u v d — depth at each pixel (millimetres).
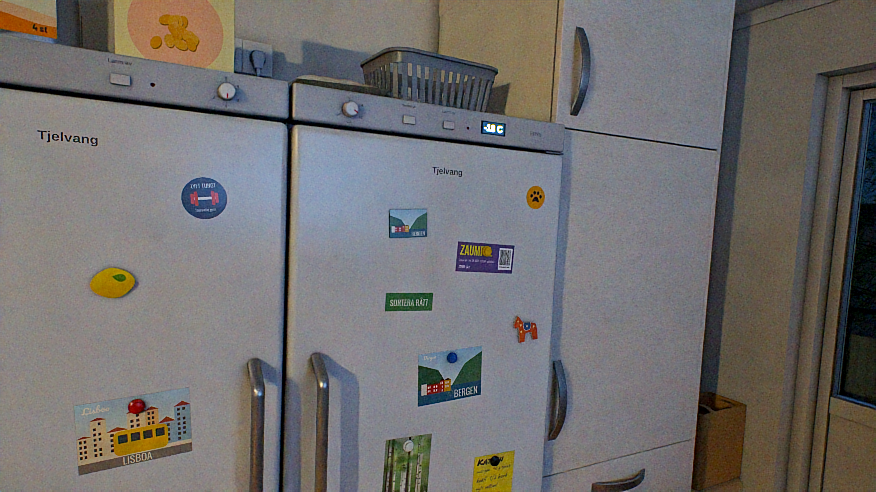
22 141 696
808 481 2233
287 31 1462
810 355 2160
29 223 708
